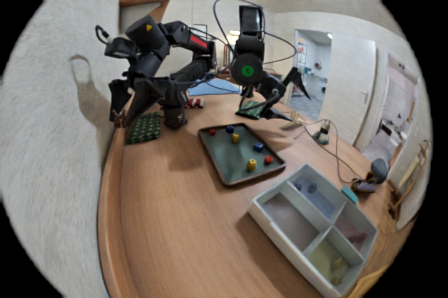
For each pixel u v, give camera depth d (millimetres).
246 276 100
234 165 261
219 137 341
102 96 262
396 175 602
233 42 2353
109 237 100
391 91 1137
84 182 132
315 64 4109
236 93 695
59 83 87
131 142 325
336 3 577
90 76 187
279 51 2642
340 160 260
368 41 590
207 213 184
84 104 168
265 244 137
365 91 1070
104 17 183
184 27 269
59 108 94
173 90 311
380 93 851
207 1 1646
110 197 154
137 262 106
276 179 234
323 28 1358
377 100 953
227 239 148
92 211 124
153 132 343
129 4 299
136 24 170
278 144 326
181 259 122
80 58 133
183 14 881
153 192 210
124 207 177
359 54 909
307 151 299
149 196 203
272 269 103
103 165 216
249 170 244
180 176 244
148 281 85
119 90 233
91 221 110
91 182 152
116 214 150
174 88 313
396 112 1121
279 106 562
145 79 186
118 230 131
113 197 164
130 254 114
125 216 164
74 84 129
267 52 2754
